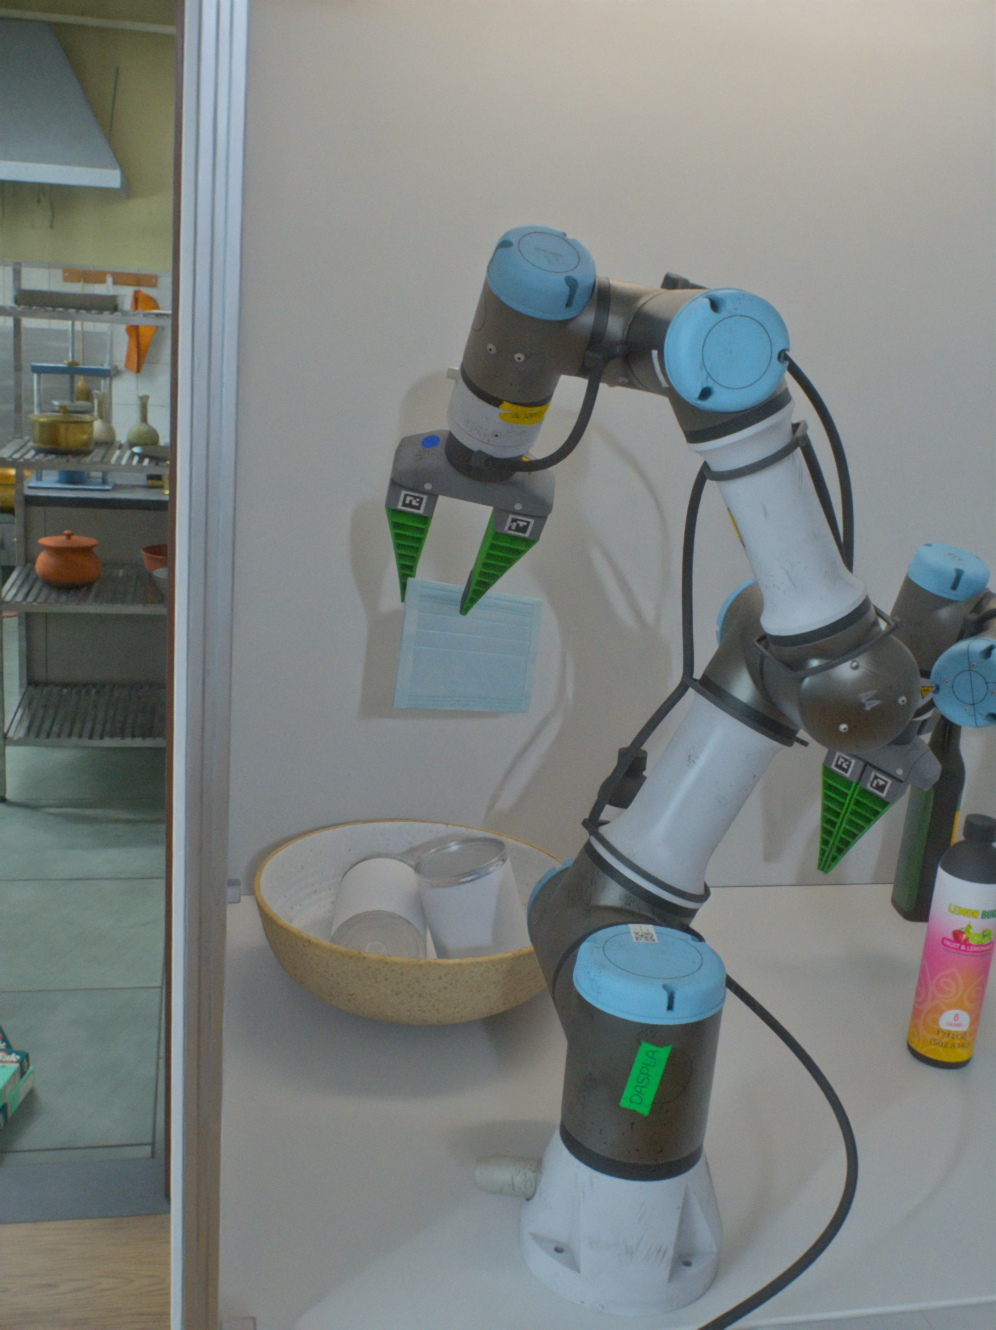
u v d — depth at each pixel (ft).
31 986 9.248
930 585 3.433
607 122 3.783
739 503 2.390
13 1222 6.894
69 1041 8.614
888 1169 3.048
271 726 4.077
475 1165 2.701
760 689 2.729
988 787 4.643
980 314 4.161
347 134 3.658
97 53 19.307
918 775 3.649
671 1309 2.554
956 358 4.185
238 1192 2.808
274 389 3.807
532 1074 3.334
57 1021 8.836
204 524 1.930
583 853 2.924
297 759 4.122
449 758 4.219
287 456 3.866
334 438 3.878
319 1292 2.539
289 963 3.380
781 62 3.831
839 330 4.085
